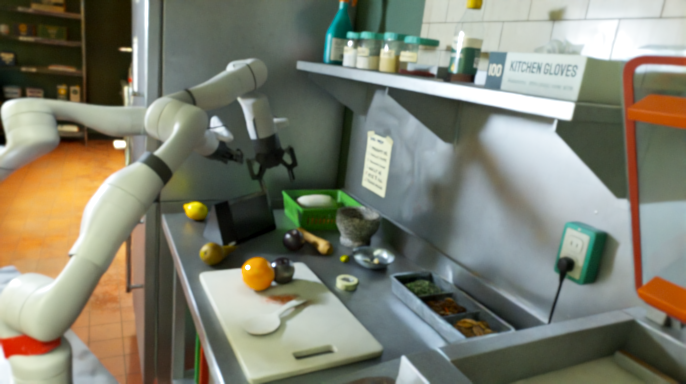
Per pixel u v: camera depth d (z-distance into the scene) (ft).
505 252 3.828
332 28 5.234
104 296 8.967
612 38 3.007
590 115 2.334
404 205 5.095
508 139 3.781
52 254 10.369
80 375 3.448
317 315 3.555
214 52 5.358
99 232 2.691
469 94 2.909
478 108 4.076
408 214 5.032
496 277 3.920
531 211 3.590
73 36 20.193
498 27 3.864
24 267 9.680
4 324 2.522
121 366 7.137
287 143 6.056
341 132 6.348
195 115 3.161
